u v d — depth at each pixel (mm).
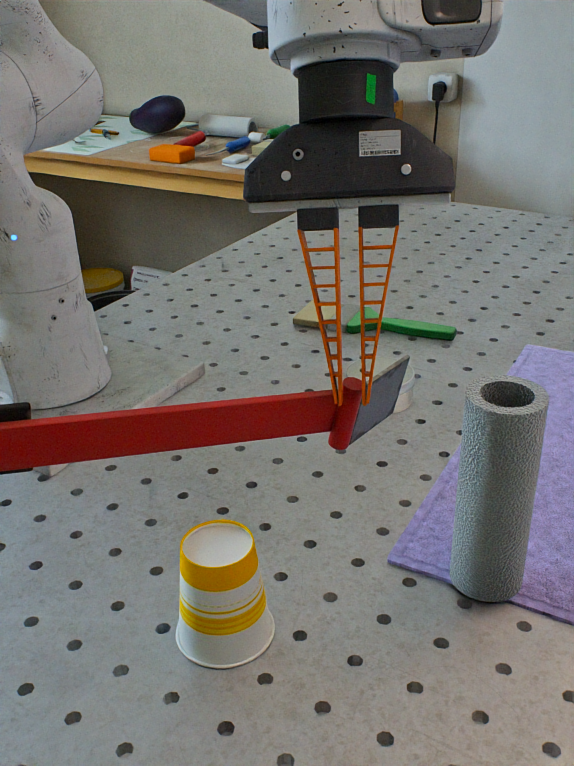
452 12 414
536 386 596
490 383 605
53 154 2313
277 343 1105
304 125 450
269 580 685
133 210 3014
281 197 457
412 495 786
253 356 1072
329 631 631
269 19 444
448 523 739
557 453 835
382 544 722
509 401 612
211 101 2623
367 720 557
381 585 675
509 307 1190
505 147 2188
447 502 767
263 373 1027
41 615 657
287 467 836
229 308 1222
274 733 550
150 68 2693
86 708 573
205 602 582
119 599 671
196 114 2676
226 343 1111
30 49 799
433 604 653
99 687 590
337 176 449
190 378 1004
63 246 878
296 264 1387
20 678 600
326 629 633
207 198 2806
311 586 677
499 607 648
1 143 779
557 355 1035
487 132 2196
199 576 574
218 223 2828
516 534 616
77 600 671
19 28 788
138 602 667
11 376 907
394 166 444
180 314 1207
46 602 670
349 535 735
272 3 436
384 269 1350
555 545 707
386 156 444
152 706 573
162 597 671
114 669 606
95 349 960
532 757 527
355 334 1123
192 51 2579
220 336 1132
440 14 415
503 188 2240
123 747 549
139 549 727
